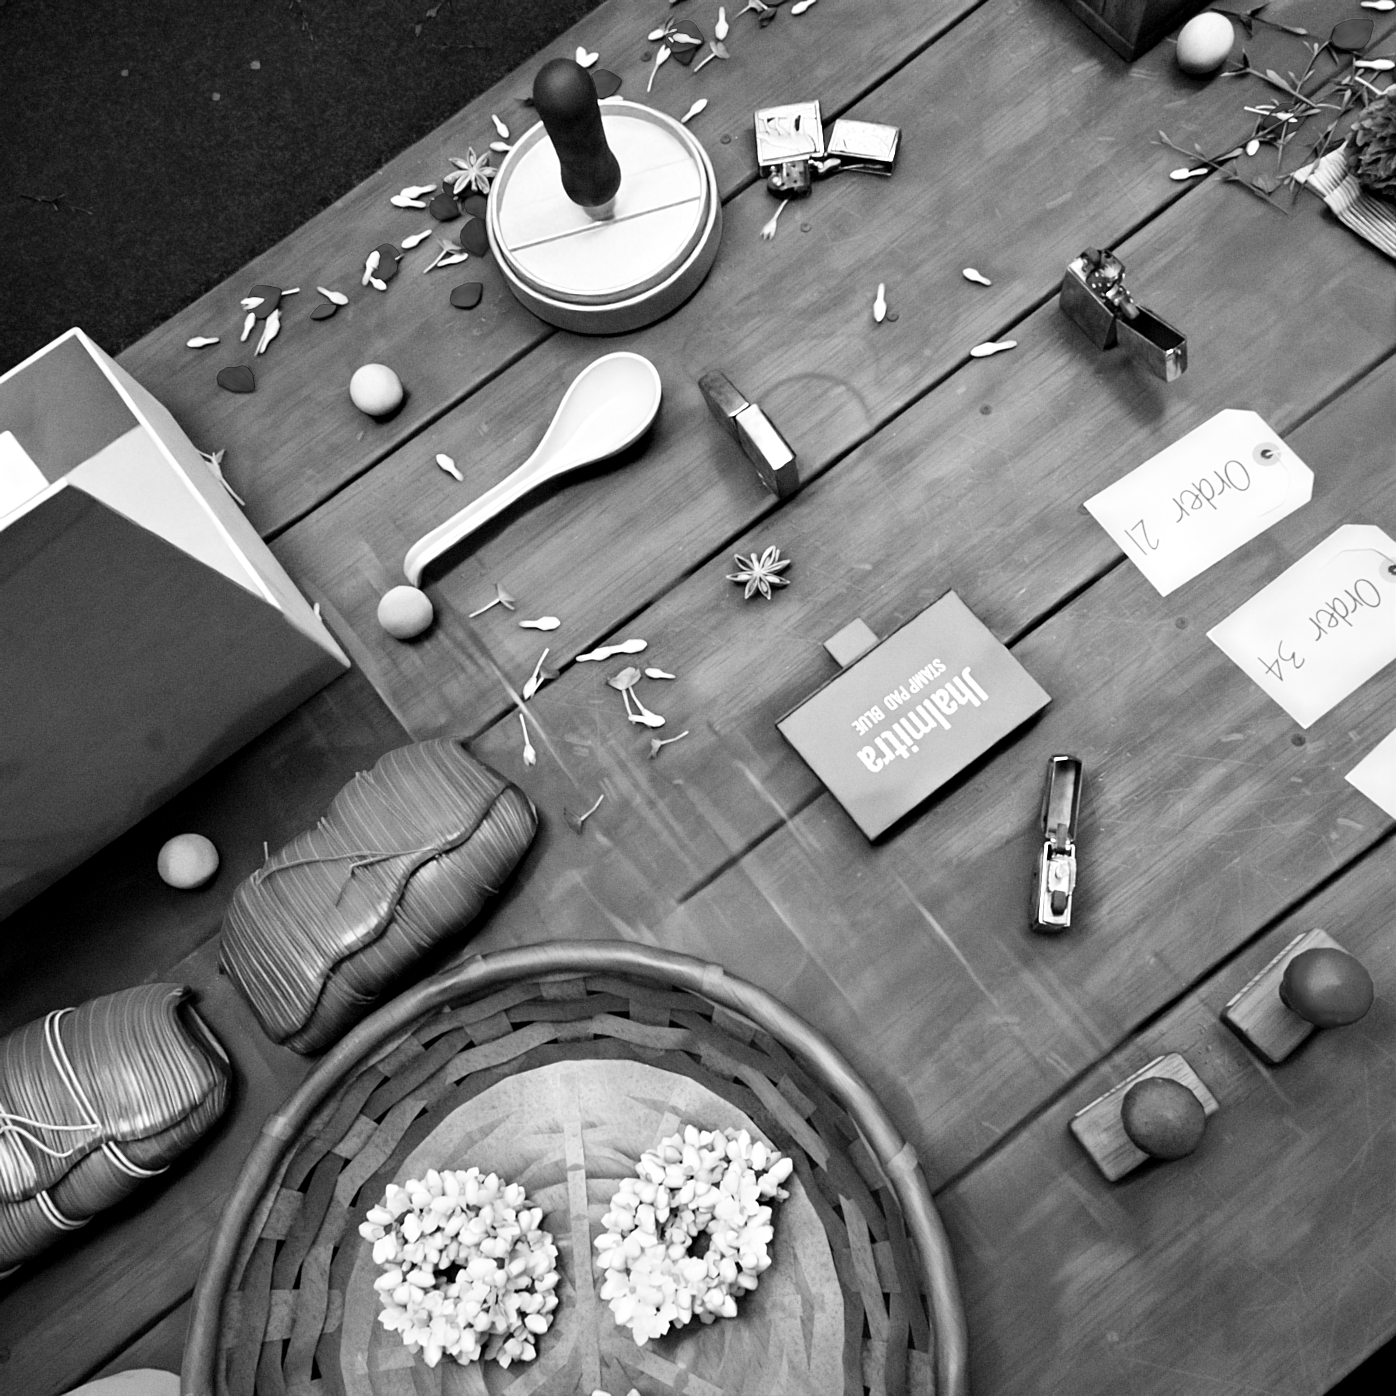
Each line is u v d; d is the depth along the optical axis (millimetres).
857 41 793
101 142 1760
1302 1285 586
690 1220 598
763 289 756
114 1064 631
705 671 697
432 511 744
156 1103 628
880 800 647
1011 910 643
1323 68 746
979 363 726
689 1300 569
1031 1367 589
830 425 727
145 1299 646
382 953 630
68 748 611
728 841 670
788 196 768
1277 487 683
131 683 595
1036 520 697
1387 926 621
